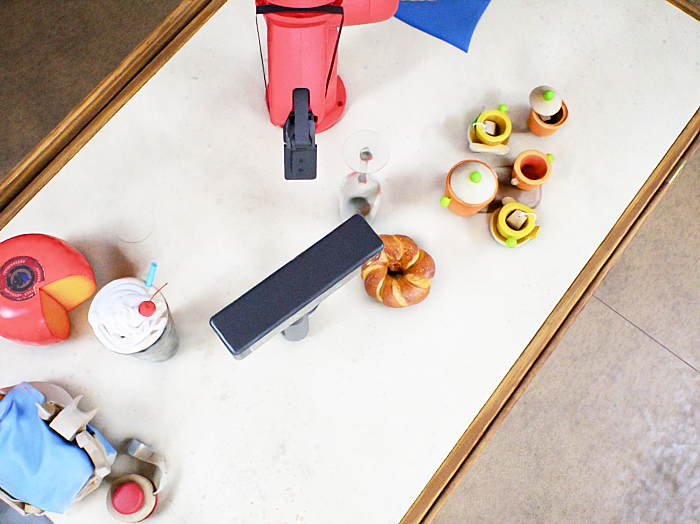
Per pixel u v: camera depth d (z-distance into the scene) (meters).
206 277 1.082
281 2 0.597
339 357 1.055
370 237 0.876
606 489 1.742
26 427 0.911
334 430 1.026
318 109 0.654
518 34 1.212
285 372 1.047
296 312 0.852
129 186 1.118
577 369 1.820
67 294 1.010
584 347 1.835
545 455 1.760
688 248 1.916
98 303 0.876
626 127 1.171
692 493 1.745
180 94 1.163
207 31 1.196
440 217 1.119
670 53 1.211
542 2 1.230
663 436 1.780
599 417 1.788
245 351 0.843
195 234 1.100
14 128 1.954
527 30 1.215
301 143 0.650
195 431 1.020
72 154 1.130
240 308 0.847
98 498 0.992
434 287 1.088
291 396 1.038
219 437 1.019
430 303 1.081
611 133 1.167
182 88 1.166
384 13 0.902
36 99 1.979
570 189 1.138
